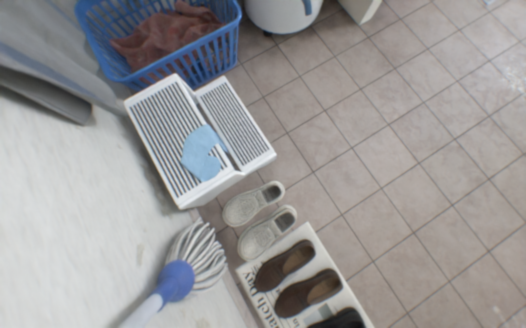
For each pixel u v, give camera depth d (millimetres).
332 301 723
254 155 708
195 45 652
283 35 962
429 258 750
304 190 807
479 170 816
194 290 411
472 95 886
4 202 238
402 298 723
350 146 843
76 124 433
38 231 254
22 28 337
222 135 725
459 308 714
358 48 942
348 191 805
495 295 722
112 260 330
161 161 565
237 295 694
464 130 853
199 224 570
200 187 548
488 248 755
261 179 818
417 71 914
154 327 333
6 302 195
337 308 718
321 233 772
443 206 788
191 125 585
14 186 257
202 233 560
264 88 904
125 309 304
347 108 880
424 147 839
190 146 569
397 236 767
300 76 915
